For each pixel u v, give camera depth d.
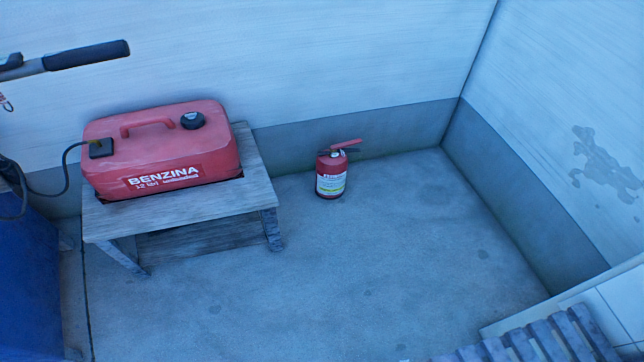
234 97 1.201
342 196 1.599
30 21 0.778
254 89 1.195
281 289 1.329
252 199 1.090
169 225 1.041
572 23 0.897
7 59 0.555
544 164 1.190
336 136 1.521
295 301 1.300
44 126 1.066
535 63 1.081
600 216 1.017
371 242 1.460
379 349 1.191
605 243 1.019
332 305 1.293
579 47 0.908
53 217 1.466
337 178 1.446
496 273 1.374
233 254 1.415
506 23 1.127
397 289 1.334
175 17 0.898
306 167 1.656
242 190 1.109
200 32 0.959
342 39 1.108
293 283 1.345
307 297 1.311
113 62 0.958
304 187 1.626
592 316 0.706
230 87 1.160
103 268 1.354
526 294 1.315
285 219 1.521
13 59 0.554
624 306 0.621
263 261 1.399
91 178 0.956
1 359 0.859
